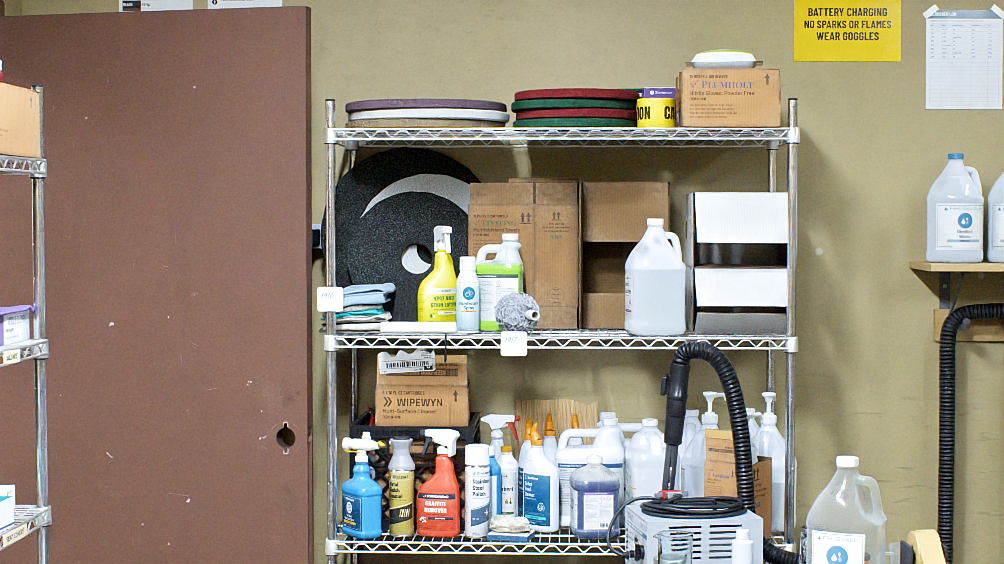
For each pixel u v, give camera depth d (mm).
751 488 4068
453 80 4646
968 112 4583
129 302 4393
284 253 4292
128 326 4397
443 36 4642
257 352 4321
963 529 4636
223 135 4315
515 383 4676
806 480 4650
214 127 4319
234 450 4347
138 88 4361
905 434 4631
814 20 4589
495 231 4462
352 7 4650
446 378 4363
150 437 4397
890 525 4645
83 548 4455
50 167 4426
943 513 4530
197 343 4356
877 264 4614
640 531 3916
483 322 4355
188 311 4358
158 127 4353
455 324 4218
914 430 4630
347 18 4652
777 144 4545
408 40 4647
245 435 4338
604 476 4238
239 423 4340
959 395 4619
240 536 4354
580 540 4688
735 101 4119
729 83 4118
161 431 4389
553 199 4459
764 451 4318
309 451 4318
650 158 4630
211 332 4346
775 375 4641
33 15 4418
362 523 4235
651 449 4258
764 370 4642
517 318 4186
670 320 4331
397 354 4356
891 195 4603
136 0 4677
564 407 4665
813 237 4619
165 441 4388
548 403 4669
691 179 4627
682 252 4638
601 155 4636
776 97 4114
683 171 4627
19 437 4482
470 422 4436
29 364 4465
